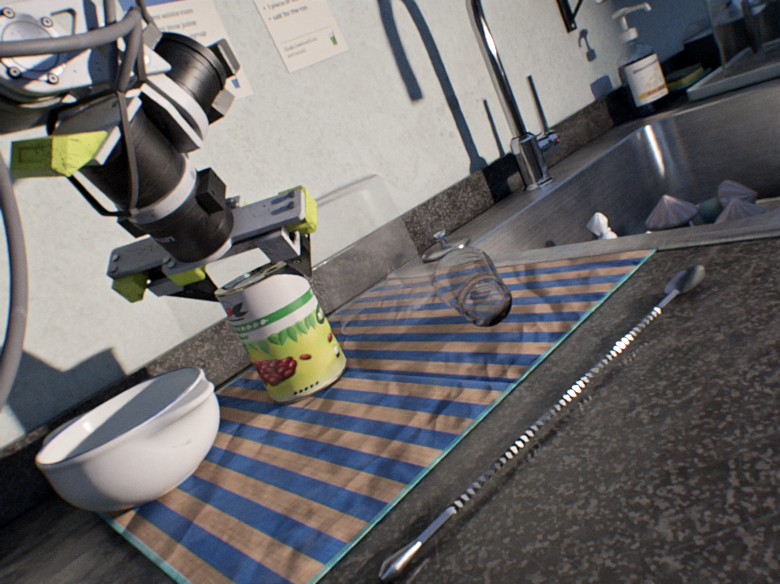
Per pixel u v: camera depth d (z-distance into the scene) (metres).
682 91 1.203
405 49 0.918
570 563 0.249
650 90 1.142
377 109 0.877
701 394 0.314
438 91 0.953
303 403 0.526
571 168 0.983
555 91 1.134
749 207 0.811
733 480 0.253
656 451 0.289
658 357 0.363
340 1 0.852
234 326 0.531
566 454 0.315
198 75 0.429
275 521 0.369
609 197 0.979
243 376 0.675
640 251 0.528
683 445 0.285
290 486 0.401
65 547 0.462
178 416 0.435
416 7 0.937
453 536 0.293
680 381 0.332
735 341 0.346
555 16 1.150
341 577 0.300
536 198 0.887
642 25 1.339
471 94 0.997
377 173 0.869
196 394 0.449
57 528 0.502
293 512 0.370
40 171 0.351
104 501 0.438
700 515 0.244
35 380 0.598
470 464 0.342
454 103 0.972
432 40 0.953
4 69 0.329
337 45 0.842
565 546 0.258
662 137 1.063
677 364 0.349
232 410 0.586
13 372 0.242
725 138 1.003
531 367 0.413
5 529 0.549
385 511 0.331
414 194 0.908
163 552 0.391
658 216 0.902
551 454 0.320
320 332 0.537
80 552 0.444
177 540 0.398
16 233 0.266
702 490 0.255
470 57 1.002
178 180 0.417
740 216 0.807
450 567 0.275
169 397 0.548
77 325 0.624
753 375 0.311
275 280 0.512
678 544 0.235
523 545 0.269
